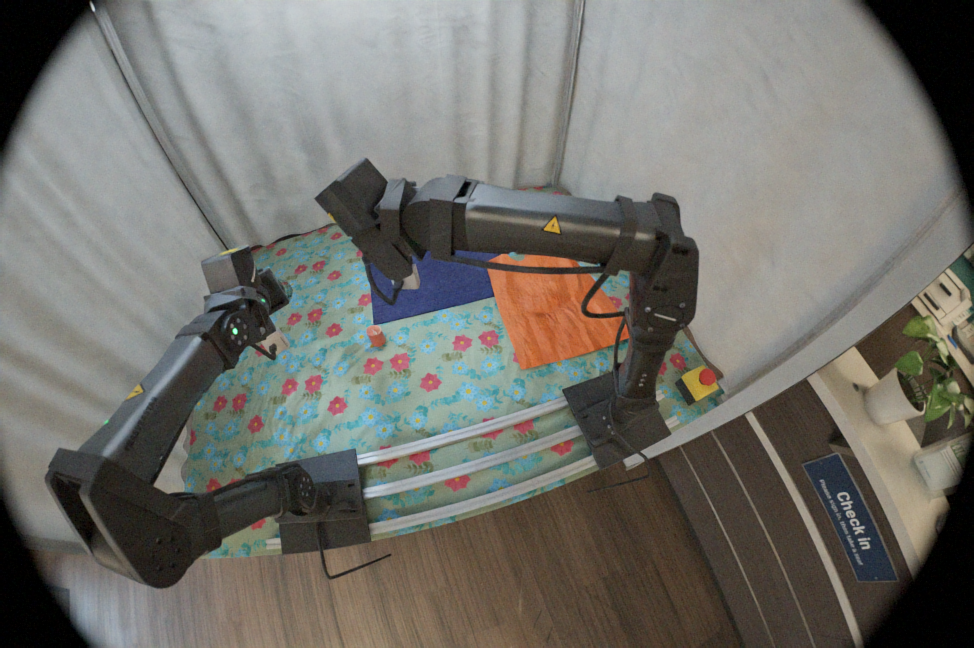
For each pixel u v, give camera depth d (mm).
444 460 550
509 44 703
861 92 178
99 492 100
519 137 972
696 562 969
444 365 677
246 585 907
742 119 396
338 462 517
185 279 674
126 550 103
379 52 627
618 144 767
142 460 151
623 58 601
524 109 895
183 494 207
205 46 435
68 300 288
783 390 500
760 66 311
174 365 215
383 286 824
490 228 256
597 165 901
